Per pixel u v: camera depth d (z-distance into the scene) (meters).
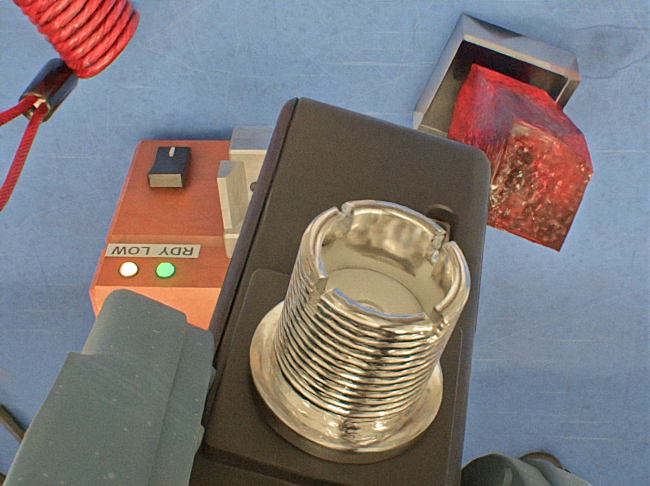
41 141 0.482
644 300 0.524
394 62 0.443
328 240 0.101
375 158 0.139
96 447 0.084
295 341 0.100
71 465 0.081
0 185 0.501
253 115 0.465
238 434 0.104
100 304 0.406
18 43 0.448
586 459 0.609
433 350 0.098
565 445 0.602
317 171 0.134
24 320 0.561
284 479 0.103
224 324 0.115
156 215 0.432
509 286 0.523
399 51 0.439
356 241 0.105
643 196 0.481
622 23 0.425
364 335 0.094
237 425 0.104
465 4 0.423
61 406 0.086
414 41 0.436
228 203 0.398
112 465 0.083
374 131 0.142
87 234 0.518
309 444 0.103
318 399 0.101
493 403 0.582
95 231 0.516
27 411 0.612
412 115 0.460
